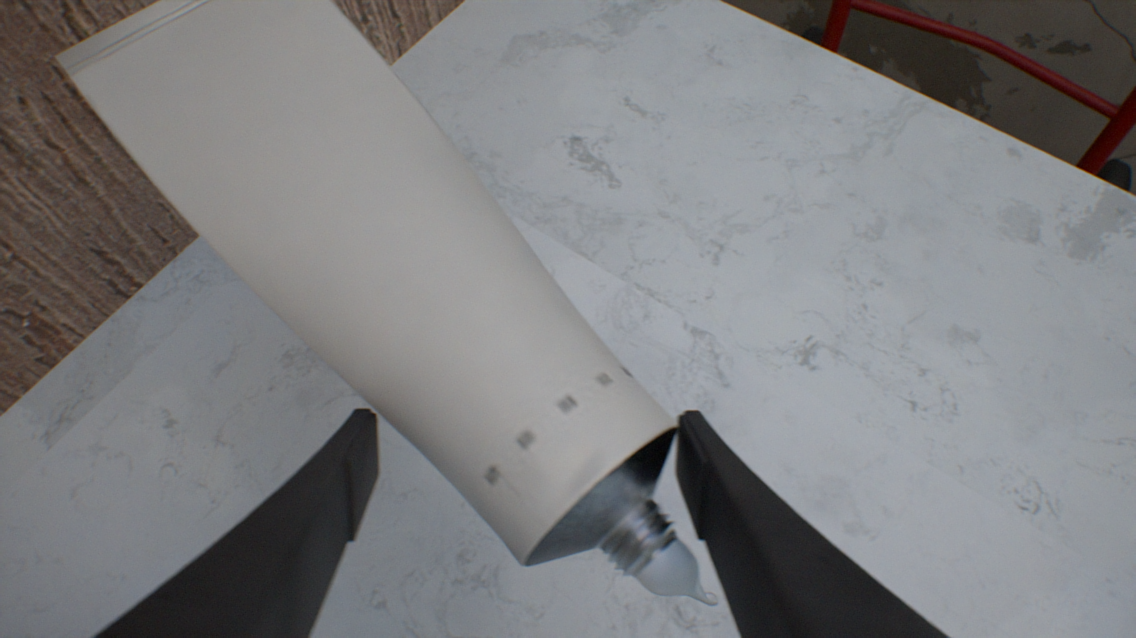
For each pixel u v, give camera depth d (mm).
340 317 166
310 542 122
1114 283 334
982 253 342
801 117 378
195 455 302
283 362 320
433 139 191
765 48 400
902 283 335
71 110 272
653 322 327
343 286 166
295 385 315
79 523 290
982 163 365
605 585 278
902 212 352
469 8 415
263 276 175
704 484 150
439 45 403
